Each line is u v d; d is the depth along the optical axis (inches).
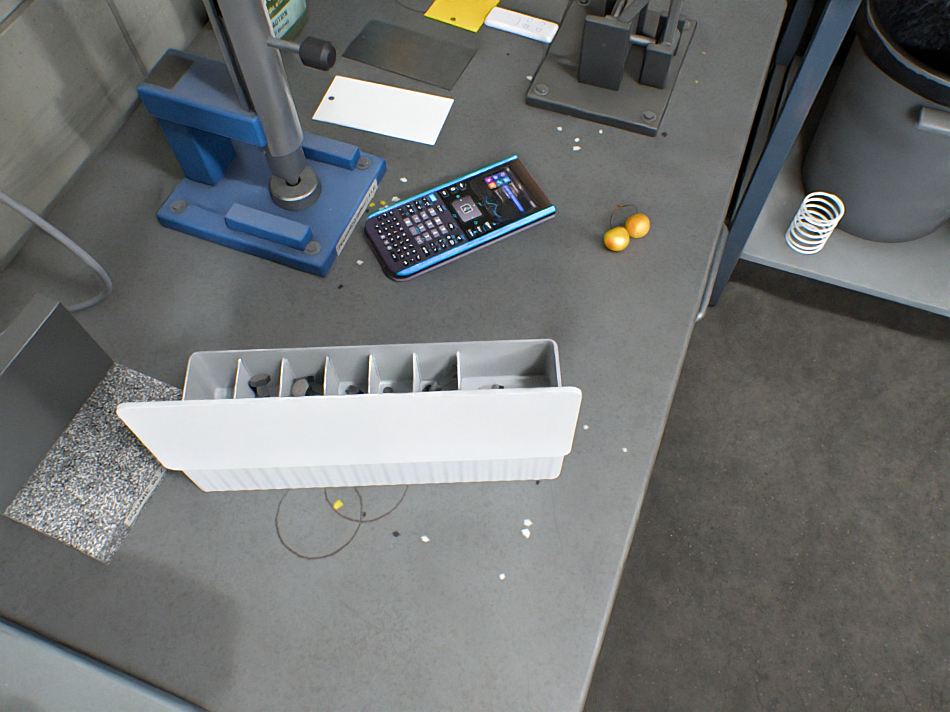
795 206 65.61
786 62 74.90
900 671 54.54
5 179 31.55
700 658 55.21
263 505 26.64
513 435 22.95
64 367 25.99
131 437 26.91
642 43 35.07
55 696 21.59
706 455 62.73
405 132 35.01
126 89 36.43
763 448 62.93
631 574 58.19
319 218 31.67
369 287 30.99
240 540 26.06
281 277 31.32
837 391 65.30
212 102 27.83
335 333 29.97
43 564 25.79
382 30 38.44
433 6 39.26
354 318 30.29
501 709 23.36
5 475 25.13
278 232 30.46
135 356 29.64
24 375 24.42
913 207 59.02
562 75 35.88
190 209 32.03
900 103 52.38
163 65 28.83
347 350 26.70
